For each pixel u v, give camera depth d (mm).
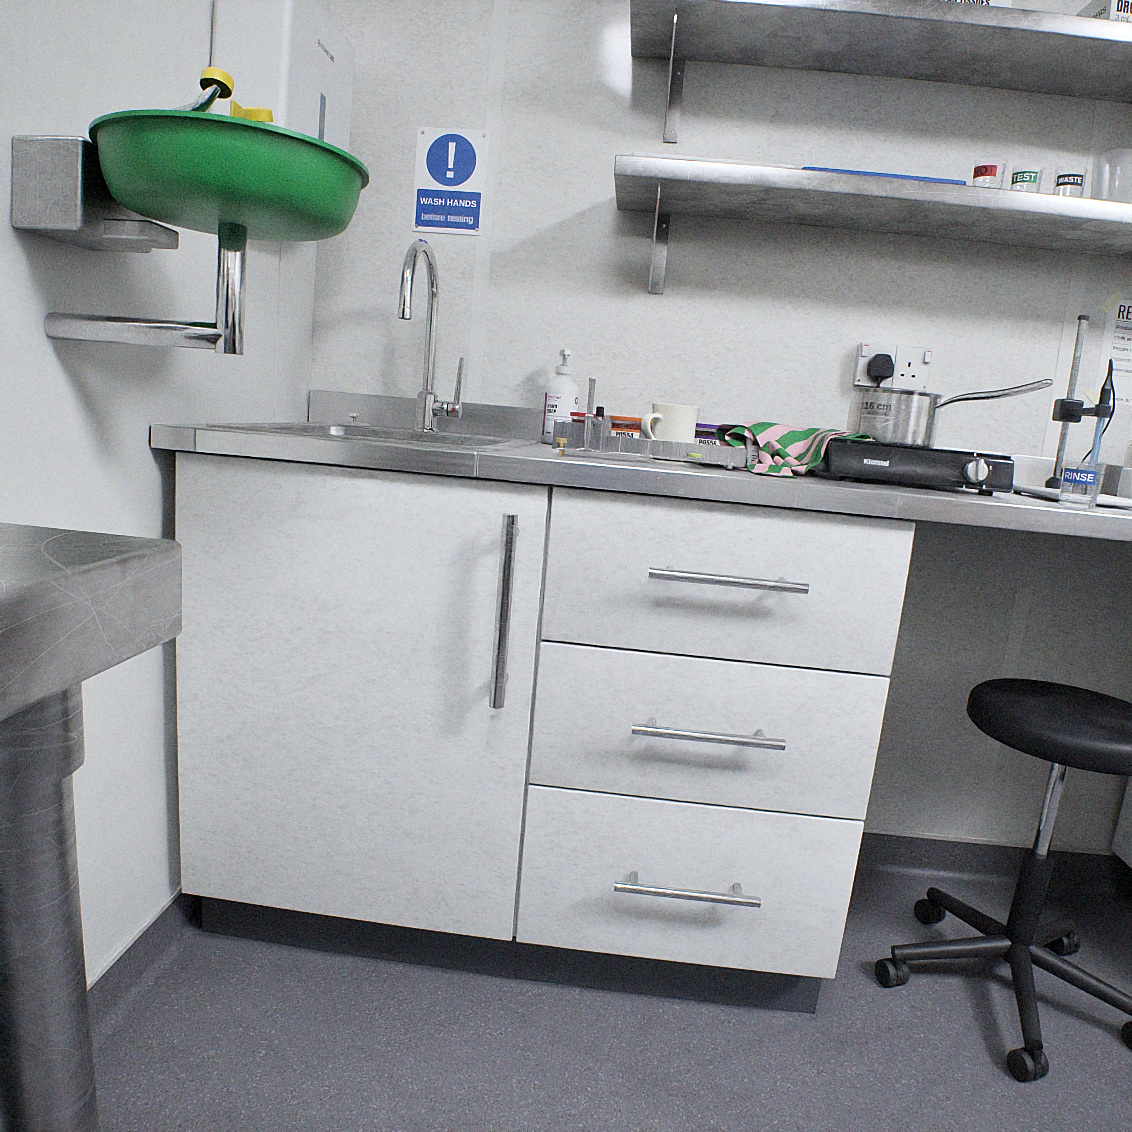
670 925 1241
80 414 999
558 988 1343
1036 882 1349
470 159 1612
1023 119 1519
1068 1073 1217
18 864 283
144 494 1158
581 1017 1280
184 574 1202
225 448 1144
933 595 1697
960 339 1602
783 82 1543
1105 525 1067
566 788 1221
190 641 1220
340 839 1259
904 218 1457
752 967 1243
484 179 1617
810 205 1441
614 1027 1264
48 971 296
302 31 1206
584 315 1652
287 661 1213
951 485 1215
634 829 1217
